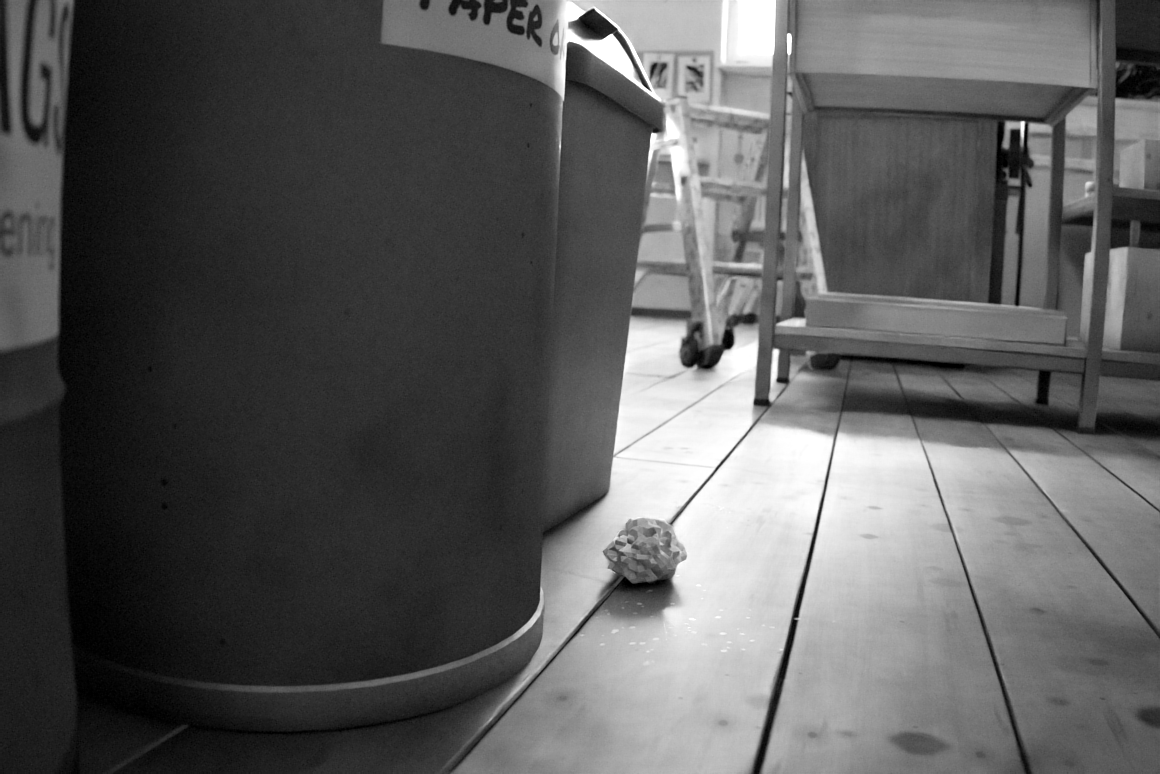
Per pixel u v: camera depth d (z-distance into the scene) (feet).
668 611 2.235
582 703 1.718
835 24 5.808
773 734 1.608
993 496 3.631
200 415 1.445
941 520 3.209
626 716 1.670
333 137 1.427
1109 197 5.290
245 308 1.429
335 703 1.535
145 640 1.505
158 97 1.392
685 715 1.681
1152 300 5.470
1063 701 1.720
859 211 10.268
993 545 2.895
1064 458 4.574
